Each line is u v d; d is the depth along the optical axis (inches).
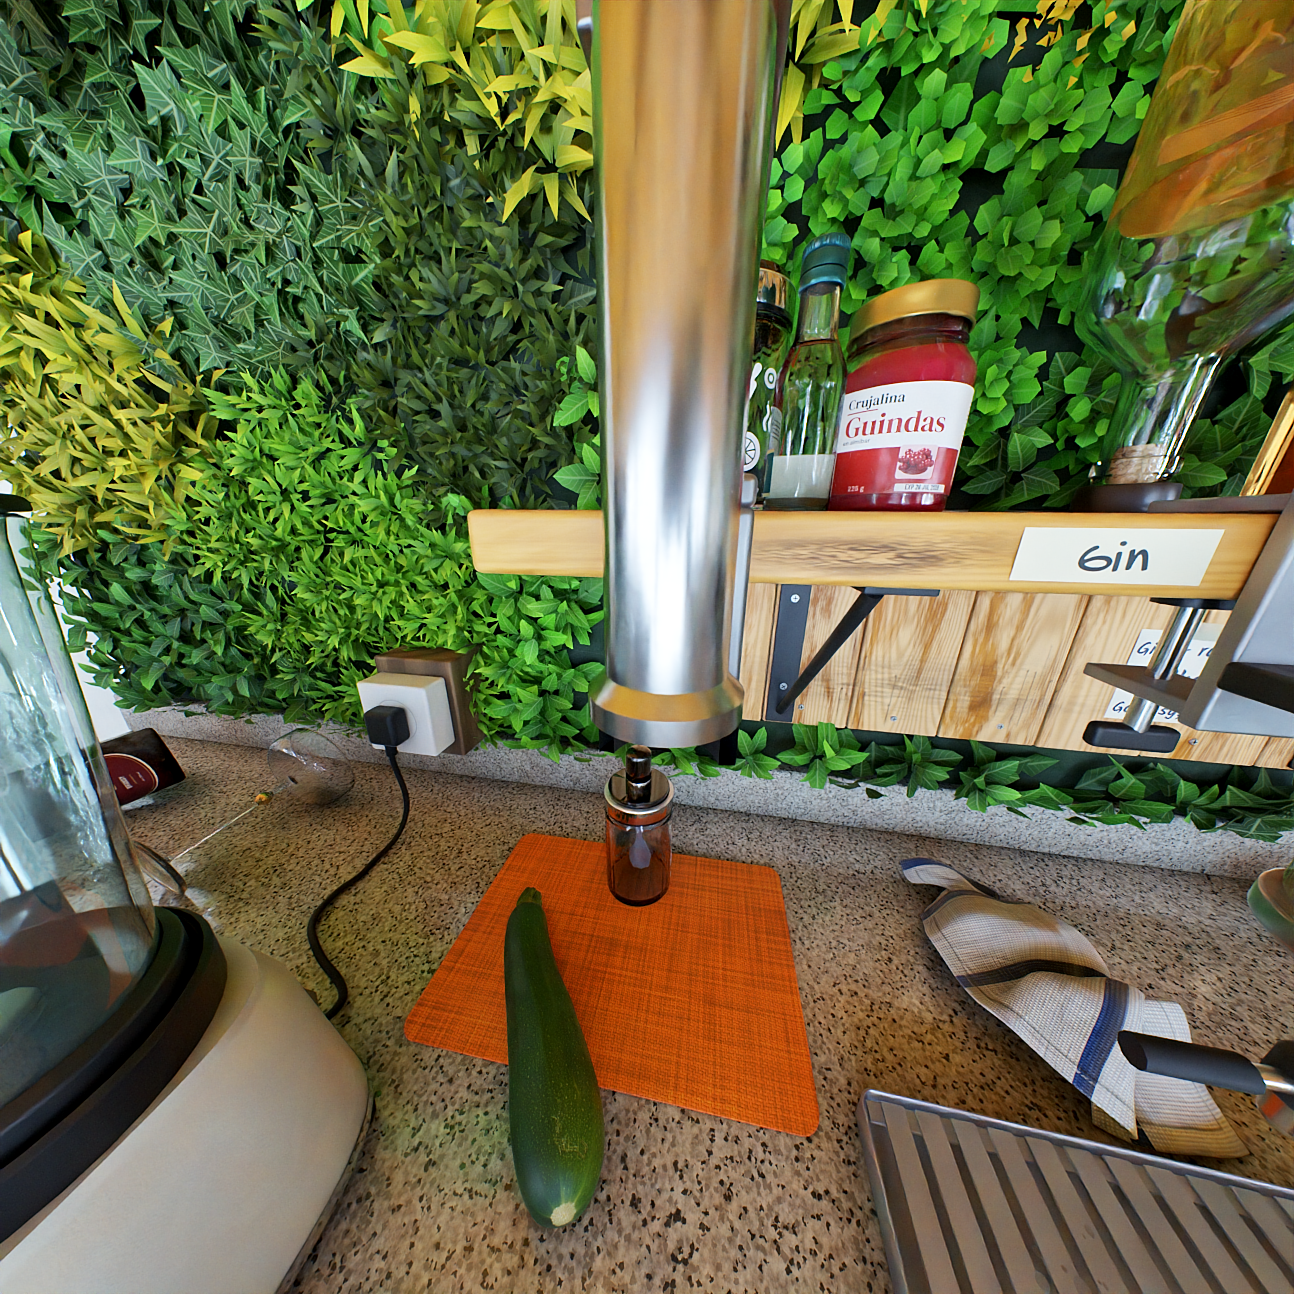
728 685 4.13
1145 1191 8.25
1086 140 10.03
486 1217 8.33
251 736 24.96
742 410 3.27
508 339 14.85
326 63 13.04
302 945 13.60
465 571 18.12
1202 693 5.44
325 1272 7.70
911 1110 9.43
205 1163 6.23
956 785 17.96
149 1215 5.64
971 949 12.74
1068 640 15.03
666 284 2.77
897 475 8.21
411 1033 11.24
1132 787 15.28
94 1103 5.36
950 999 12.25
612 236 2.85
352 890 15.63
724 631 3.87
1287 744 14.80
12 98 14.59
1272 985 12.72
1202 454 11.62
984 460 12.82
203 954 7.15
